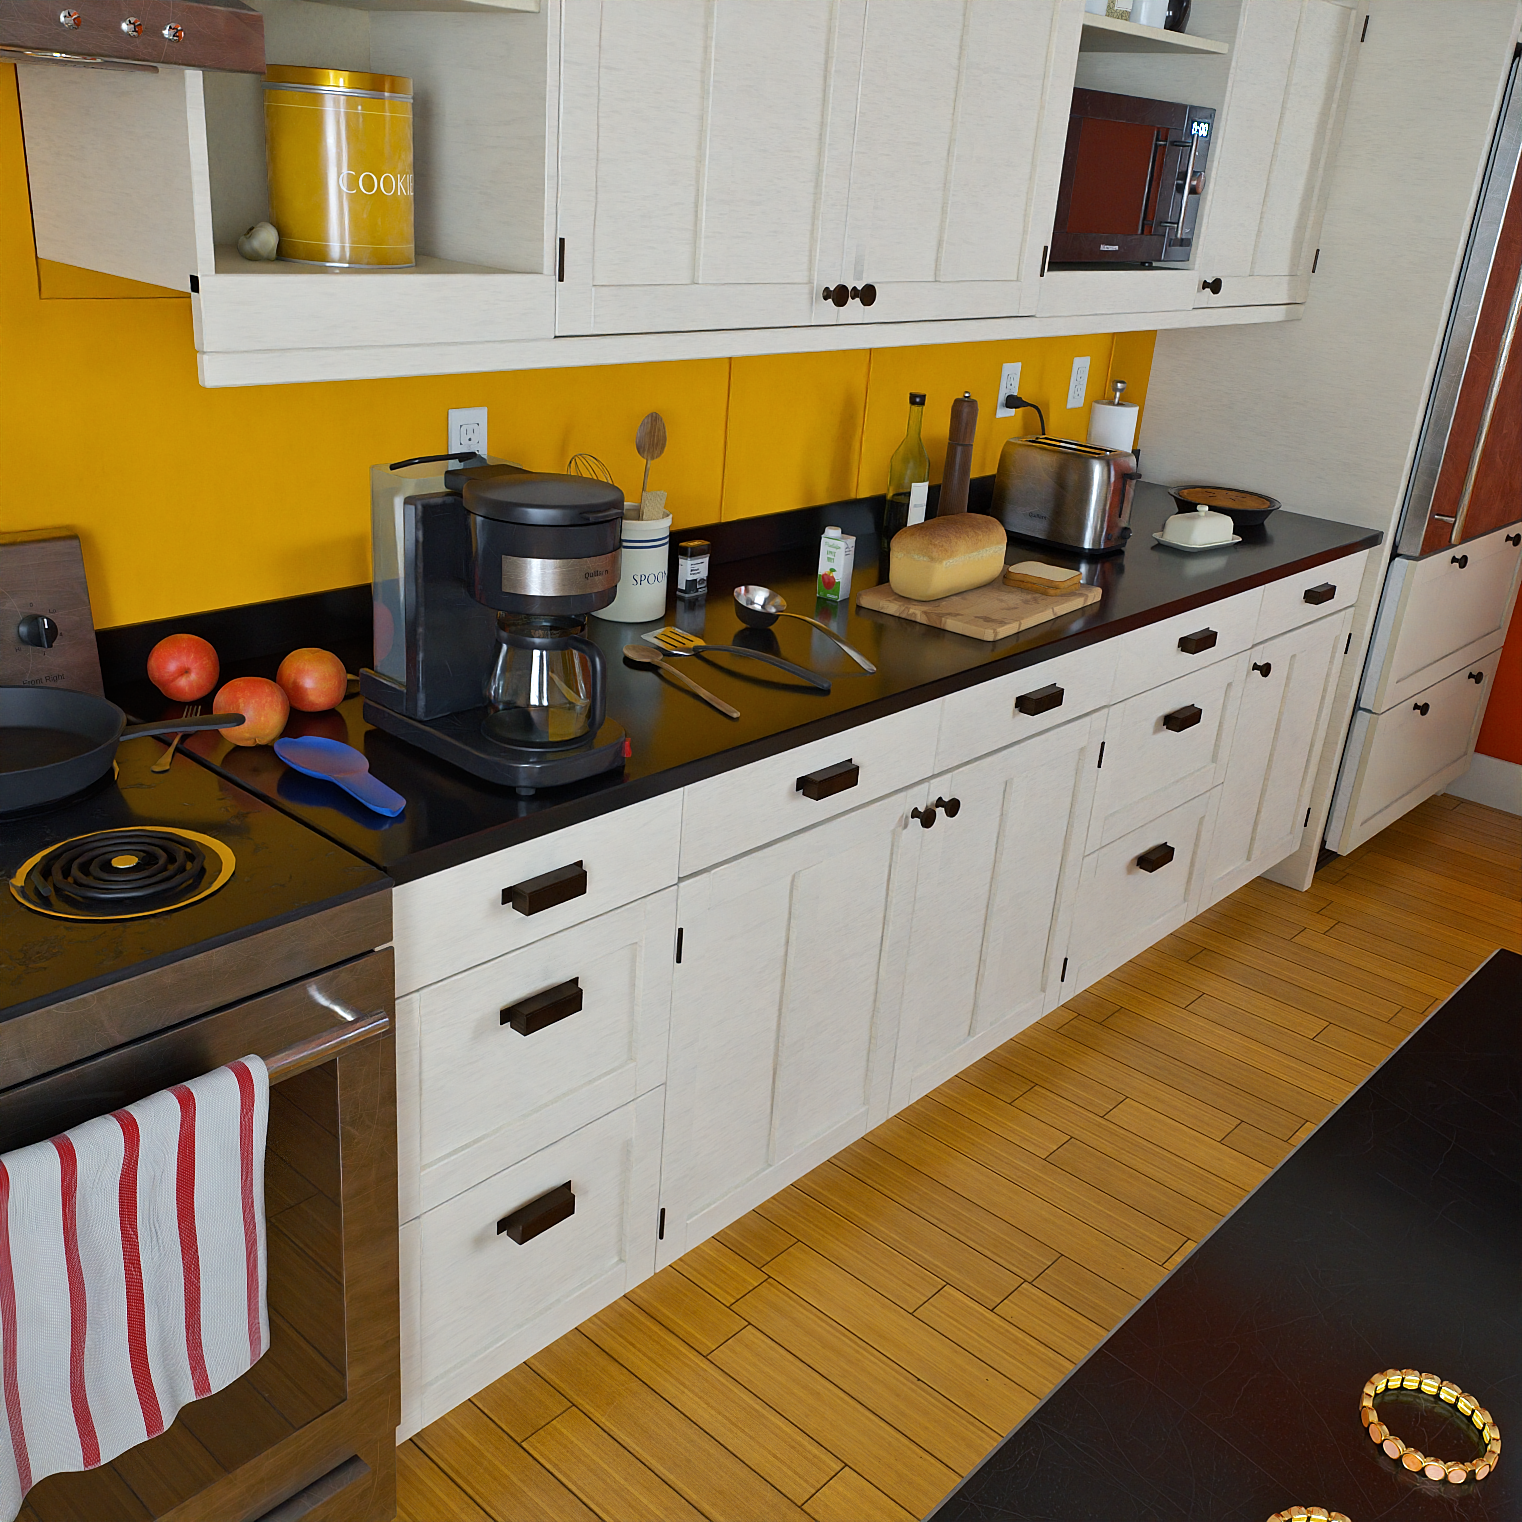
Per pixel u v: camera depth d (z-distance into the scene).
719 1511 1.914
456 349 1.733
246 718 1.715
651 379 2.455
